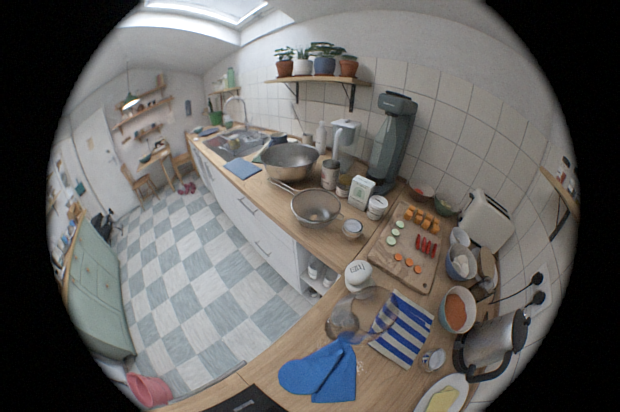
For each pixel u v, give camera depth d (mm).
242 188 663
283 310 1047
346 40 509
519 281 162
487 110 286
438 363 166
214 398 115
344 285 374
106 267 607
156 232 1446
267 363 220
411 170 696
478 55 169
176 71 1347
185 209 1796
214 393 127
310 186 684
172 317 800
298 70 646
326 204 602
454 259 374
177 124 1941
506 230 296
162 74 1110
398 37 360
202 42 715
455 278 319
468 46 175
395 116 434
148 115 1398
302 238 483
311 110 917
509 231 285
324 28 513
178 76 1437
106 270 586
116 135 1017
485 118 311
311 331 286
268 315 1005
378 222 540
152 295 874
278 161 767
